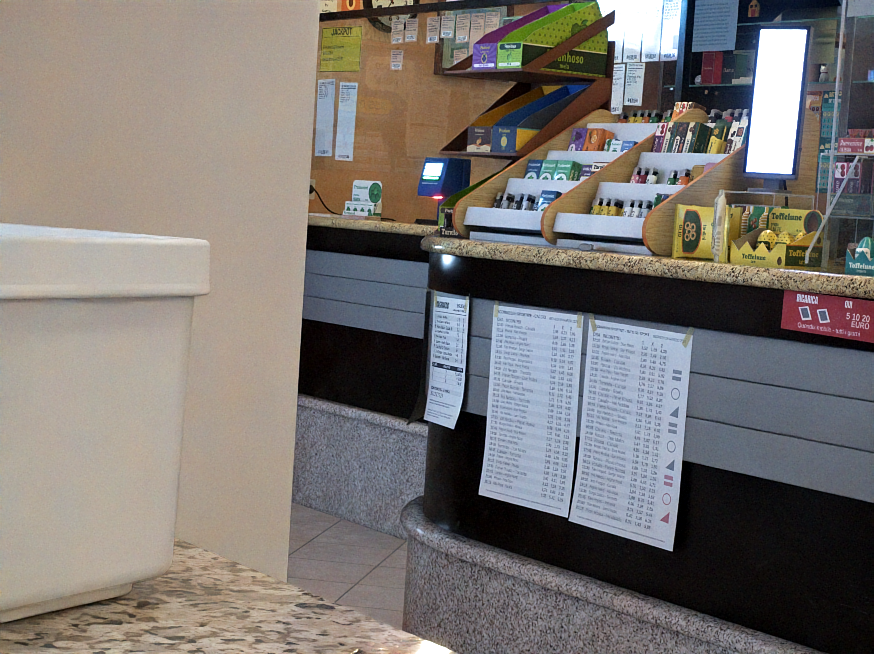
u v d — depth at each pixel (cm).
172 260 36.3
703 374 360.5
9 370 33.2
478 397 421.4
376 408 667.3
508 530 413.8
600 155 434.3
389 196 771.7
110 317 35.3
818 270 345.8
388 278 659.3
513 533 412.3
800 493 340.7
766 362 346.3
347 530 657.3
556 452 397.6
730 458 353.9
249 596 38.3
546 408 400.6
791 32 385.7
